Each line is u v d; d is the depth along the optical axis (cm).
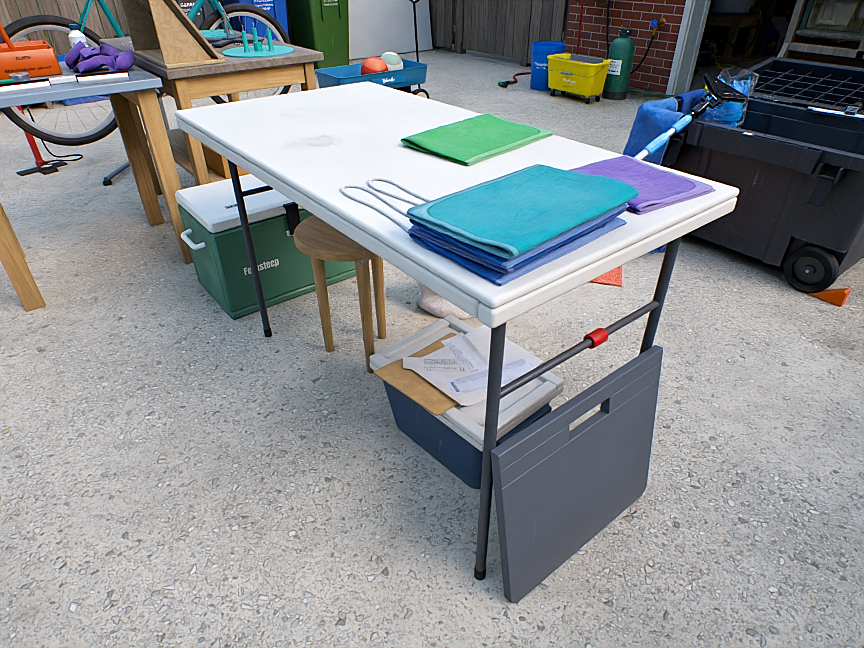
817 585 115.7
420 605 112.4
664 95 489.4
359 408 160.2
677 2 458.7
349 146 120.2
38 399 163.5
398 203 93.8
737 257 236.8
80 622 109.6
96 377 171.8
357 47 639.1
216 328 193.6
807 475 139.7
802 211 203.4
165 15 190.1
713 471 140.8
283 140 124.0
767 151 198.9
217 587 115.6
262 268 195.3
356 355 180.8
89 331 192.2
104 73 186.1
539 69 495.7
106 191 301.3
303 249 148.9
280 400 163.0
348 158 113.5
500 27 613.8
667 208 91.9
